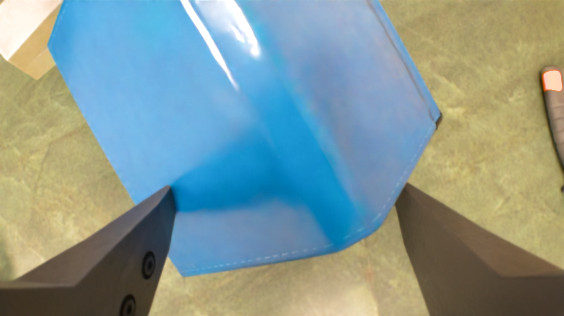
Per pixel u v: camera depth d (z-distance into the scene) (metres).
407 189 0.116
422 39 0.326
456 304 0.089
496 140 0.307
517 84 0.316
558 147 0.294
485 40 0.325
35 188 0.305
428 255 0.103
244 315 0.283
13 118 0.318
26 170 0.308
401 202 0.122
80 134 0.313
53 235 0.296
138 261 0.099
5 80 0.326
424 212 0.104
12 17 0.285
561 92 0.293
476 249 0.082
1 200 0.303
